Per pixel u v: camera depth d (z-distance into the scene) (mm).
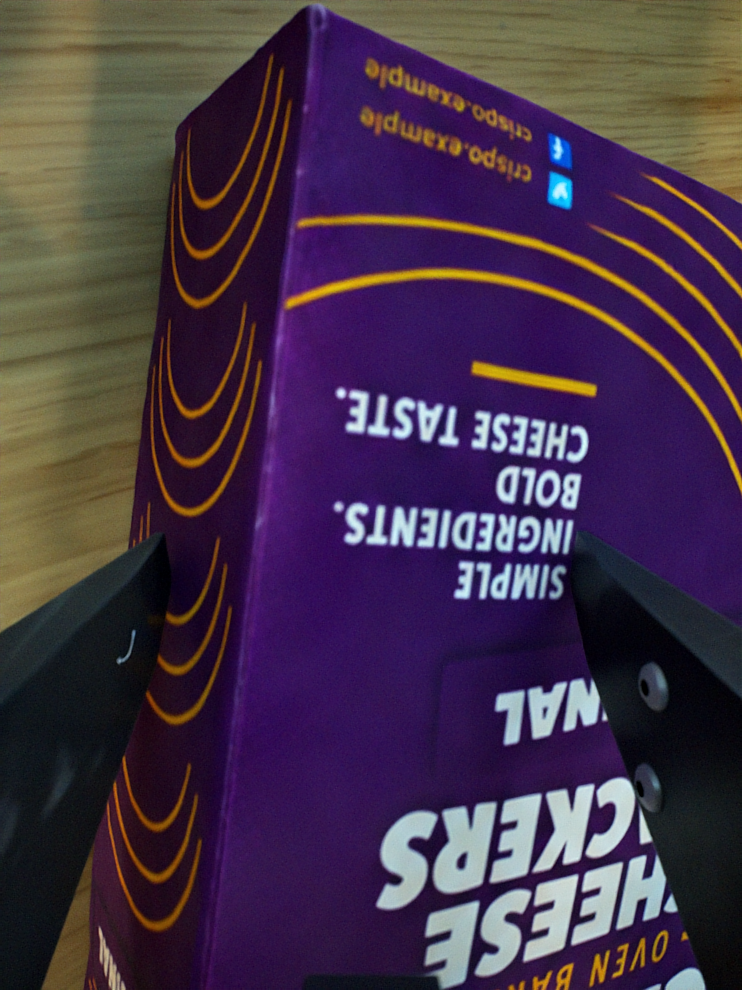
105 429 153
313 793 111
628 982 158
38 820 88
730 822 83
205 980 107
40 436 147
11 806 83
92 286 148
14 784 83
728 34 236
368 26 172
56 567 152
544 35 198
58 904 94
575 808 139
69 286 146
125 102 147
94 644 99
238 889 107
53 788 91
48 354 146
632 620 102
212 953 107
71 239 145
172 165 153
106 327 151
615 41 212
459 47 185
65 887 96
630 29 214
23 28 136
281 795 108
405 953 124
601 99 212
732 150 245
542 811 135
